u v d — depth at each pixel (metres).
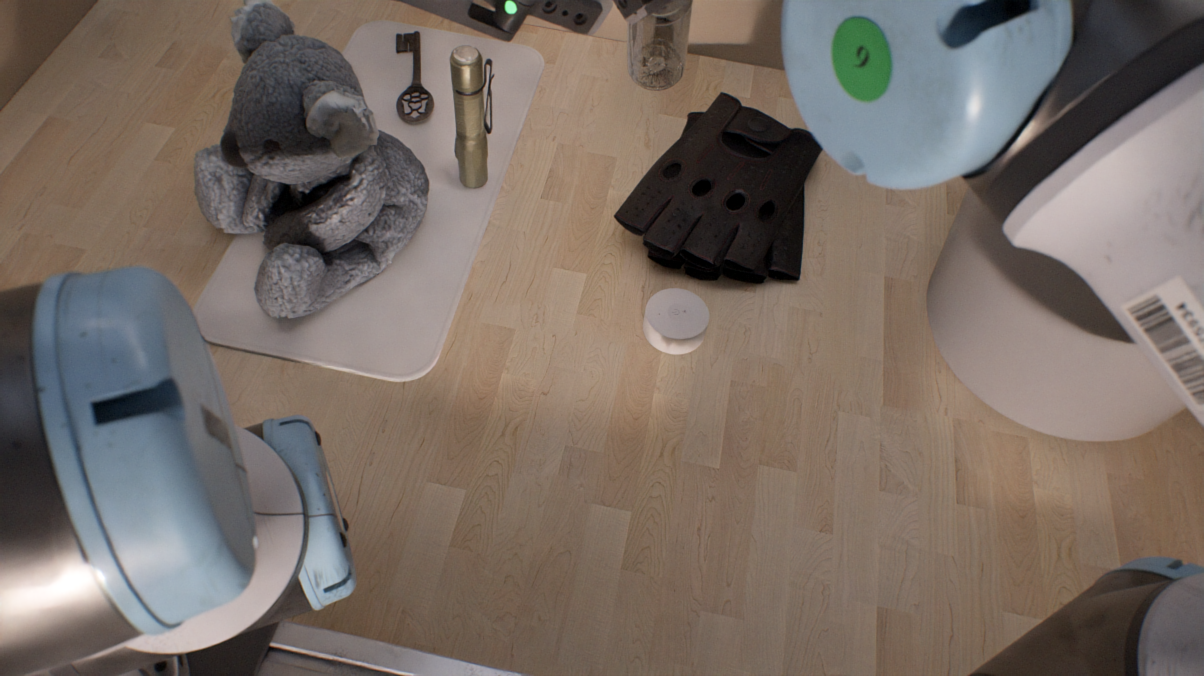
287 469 0.363
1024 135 0.181
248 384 0.687
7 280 0.728
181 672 0.506
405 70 0.902
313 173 0.671
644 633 0.598
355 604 0.596
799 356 0.737
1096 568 0.646
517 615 0.599
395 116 0.863
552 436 0.679
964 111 0.174
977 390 0.714
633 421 0.691
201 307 0.720
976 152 0.182
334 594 0.401
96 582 0.158
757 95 0.922
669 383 0.713
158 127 0.839
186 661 0.522
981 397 0.722
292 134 0.631
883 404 0.715
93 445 0.153
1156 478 0.693
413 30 0.939
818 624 0.609
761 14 0.901
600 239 0.796
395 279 0.750
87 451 0.153
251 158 0.645
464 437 0.673
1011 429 0.710
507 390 0.700
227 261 0.749
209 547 0.166
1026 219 0.190
